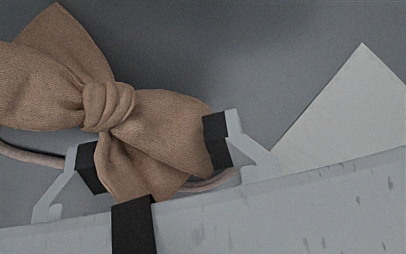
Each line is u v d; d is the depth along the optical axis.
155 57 0.207
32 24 0.178
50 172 0.225
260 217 0.131
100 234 0.140
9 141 0.214
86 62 0.186
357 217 0.122
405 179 0.126
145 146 0.181
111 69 0.206
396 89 0.231
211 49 0.209
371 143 0.244
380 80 0.227
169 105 0.189
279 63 0.216
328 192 0.131
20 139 0.215
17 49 0.165
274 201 0.134
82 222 0.146
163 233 0.135
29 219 0.237
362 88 0.227
